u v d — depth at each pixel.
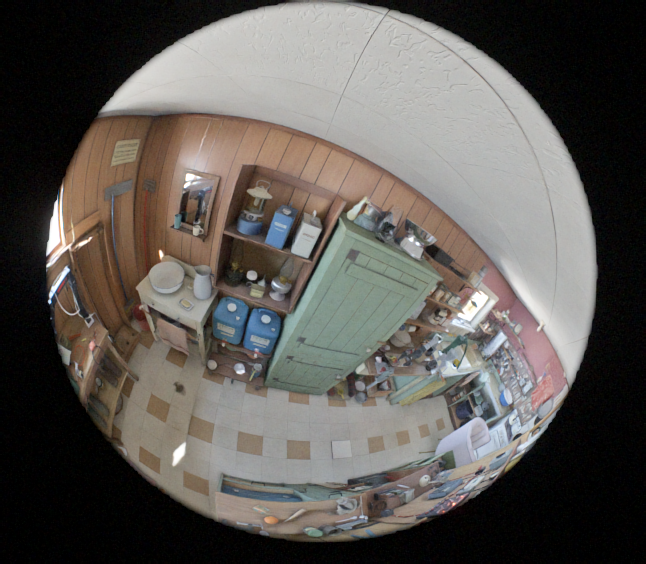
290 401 1.551
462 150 0.239
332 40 0.076
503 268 1.124
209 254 1.264
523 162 0.100
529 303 1.051
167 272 1.189
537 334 1.165
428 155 0.397
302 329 1.098
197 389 1.179
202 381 1.280
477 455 0.670
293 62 0.156
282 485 0.618
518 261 0.547
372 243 0.800
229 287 1.163
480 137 0.150
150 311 1.334
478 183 0.322
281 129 0.841
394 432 1.486
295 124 0.724
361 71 0.150
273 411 1.377
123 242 0.920
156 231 1.102
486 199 0.367
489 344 1.899
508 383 1.335
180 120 0.657
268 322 1.392
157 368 1.062
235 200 0.898
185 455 0.512
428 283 0.960
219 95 0.361
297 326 1.082
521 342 1.391
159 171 0.843
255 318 1.392
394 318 1.092
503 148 0.121
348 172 1.022
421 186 0.870
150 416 0.608
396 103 0.218
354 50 0.093
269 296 1.278
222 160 0.913
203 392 1.190
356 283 0.932
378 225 0.985
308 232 0.966
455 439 0.923
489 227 0.580
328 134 0.736
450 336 1.907
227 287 1.153
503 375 1.539
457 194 0.554
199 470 0.448
